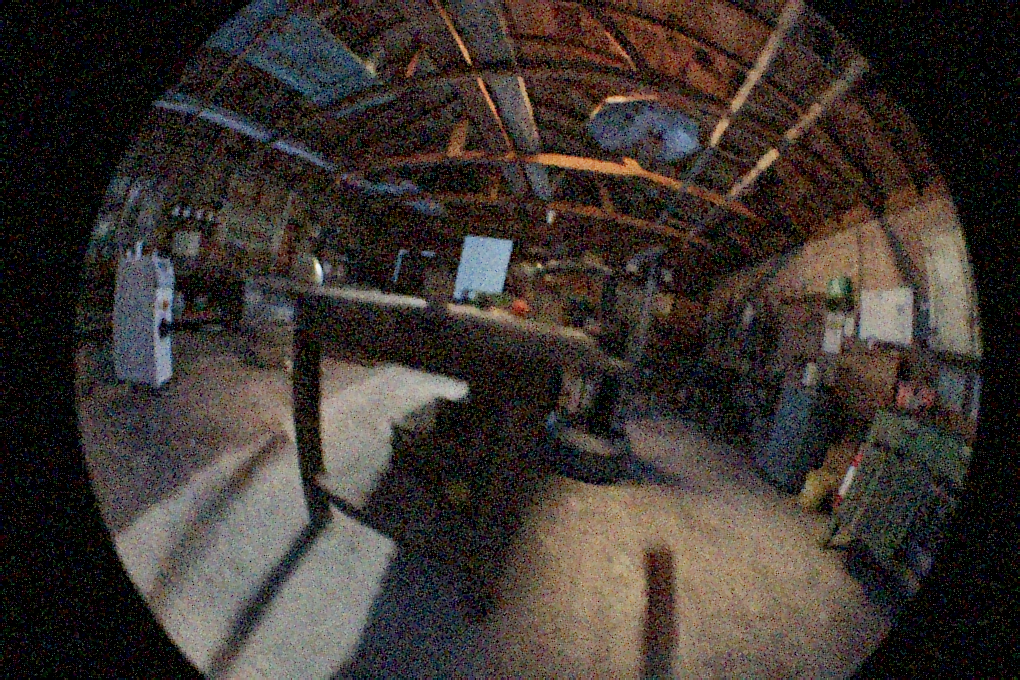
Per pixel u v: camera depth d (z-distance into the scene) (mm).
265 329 1708
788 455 1439
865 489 526
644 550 923
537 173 2749
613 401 1597
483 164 4874
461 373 523
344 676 226
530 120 1776
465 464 822
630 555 892
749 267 3040
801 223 1812
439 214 4853
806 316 1748
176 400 743
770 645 301
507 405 498
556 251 4571
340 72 976
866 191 736
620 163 3226
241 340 2209
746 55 655
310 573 483
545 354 377
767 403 2282
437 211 4658
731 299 3502
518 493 514
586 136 3154
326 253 4040
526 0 951
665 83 972
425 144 3746
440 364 529
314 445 650
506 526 529
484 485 896
